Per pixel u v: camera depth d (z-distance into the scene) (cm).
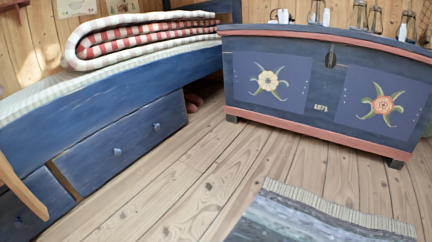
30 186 28.1
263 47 60.8
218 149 70.6
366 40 37.7
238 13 103.8
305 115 63.3
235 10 103.8
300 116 64.9
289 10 92.8
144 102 61.8
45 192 32.4
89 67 46.4
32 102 30.0
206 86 141.3
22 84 60.5
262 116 75.1
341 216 36.5
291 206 43.4
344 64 46.3
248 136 77.1
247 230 38.4
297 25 48.6
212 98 118.1
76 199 44.2
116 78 49.4
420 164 42.7
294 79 59.6
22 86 60.8
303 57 53.8
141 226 40.3
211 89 134.1
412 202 31.2
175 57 69.5
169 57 66.8
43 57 69.2
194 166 62.5
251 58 65.8
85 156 44.6
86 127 43.7
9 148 22.8
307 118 63.4
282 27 51.9
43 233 30.0
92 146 46.5
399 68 34.7
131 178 57.0
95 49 49.1
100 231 36.8
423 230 21.5
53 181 35.0
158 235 38.3
